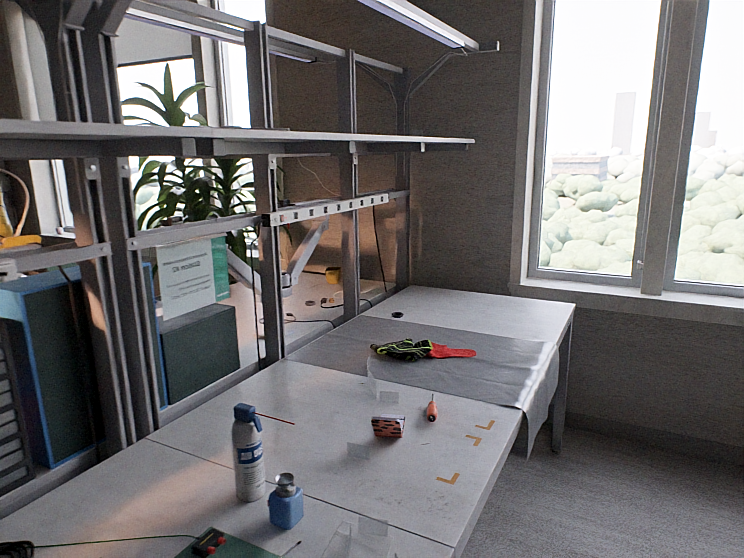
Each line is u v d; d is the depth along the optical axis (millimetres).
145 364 1440
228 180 3132
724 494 2404
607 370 2832
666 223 2586
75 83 1190
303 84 3333
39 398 1234
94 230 1232
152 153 1076
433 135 3002
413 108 3023
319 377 1780
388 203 3234
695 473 2561
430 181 3072
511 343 2063
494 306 2555
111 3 1154
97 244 1231
